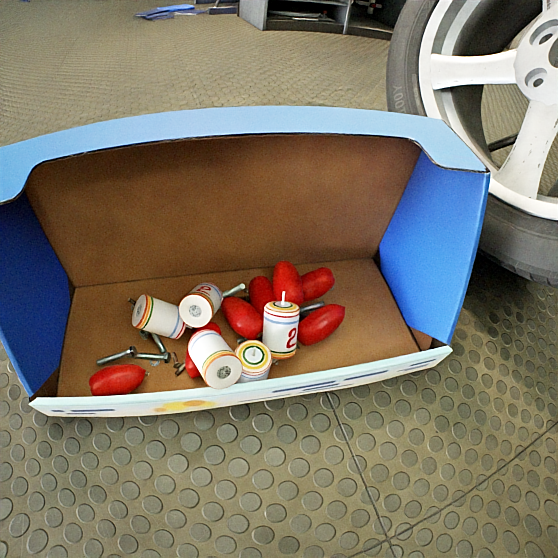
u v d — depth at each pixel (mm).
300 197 422
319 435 384
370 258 545
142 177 354
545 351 467
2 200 221
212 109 308
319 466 362
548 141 354
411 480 352
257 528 315
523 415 400
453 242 367
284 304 406
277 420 392
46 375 358
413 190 421
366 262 540
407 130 319
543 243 348
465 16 446
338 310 431
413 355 393
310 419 395
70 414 355
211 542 300
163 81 924
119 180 350
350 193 430
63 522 285
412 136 313
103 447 349
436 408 409
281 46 1217
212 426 381
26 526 276
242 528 314
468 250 346
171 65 1020
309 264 528
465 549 295
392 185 430
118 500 314
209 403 377
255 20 1424
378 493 343
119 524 297
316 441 379
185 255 466
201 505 325
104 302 460
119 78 954
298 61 1098
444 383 430
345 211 455
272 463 361
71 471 324
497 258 414
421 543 302
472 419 399
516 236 383
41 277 369
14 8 1996
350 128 305
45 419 355
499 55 399
